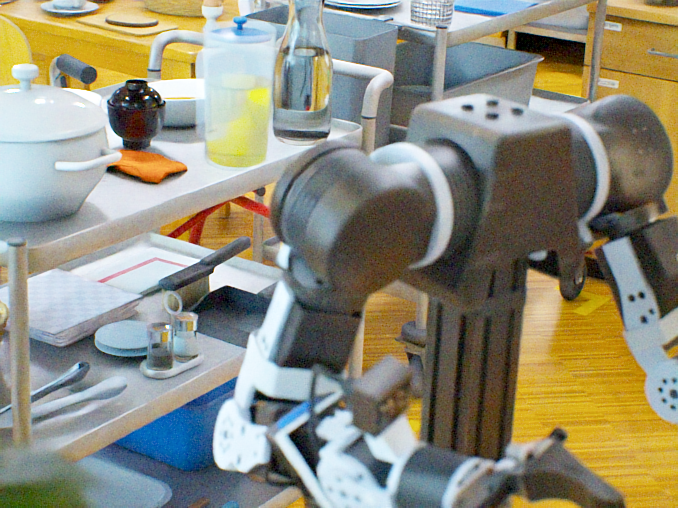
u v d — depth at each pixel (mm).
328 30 3442
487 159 1269
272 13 3470
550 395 3706
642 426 3572
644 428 3563
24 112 2085
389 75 2629
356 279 1225
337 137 2530
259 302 2639
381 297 4248
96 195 2258
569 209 1343
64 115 2103
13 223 2130
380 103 3341
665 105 4133
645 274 1415
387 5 3602
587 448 3456
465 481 1062
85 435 2158
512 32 6931
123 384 2326
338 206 1198
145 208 2154
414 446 1107
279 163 2404
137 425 2253
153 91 2466
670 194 4192
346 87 3272
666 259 1405
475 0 3729
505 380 1406
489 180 1270
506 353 1397
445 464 1078
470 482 1062
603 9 3985
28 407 2043
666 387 1418
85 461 2722
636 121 1411
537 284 4394
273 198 1246
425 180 1246
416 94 3540
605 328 4112
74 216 2168
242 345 2515
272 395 1290
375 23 3367
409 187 1216
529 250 1325
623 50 4159
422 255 1264
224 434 1333
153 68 2844
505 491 1078
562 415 3607
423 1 3393
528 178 1296
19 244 1959
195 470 2729
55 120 2089
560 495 1076
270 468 1278
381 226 1209
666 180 1421
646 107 1431
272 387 1287
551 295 4319
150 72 2847
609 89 4212
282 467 1252
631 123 1407
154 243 2944
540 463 1079
